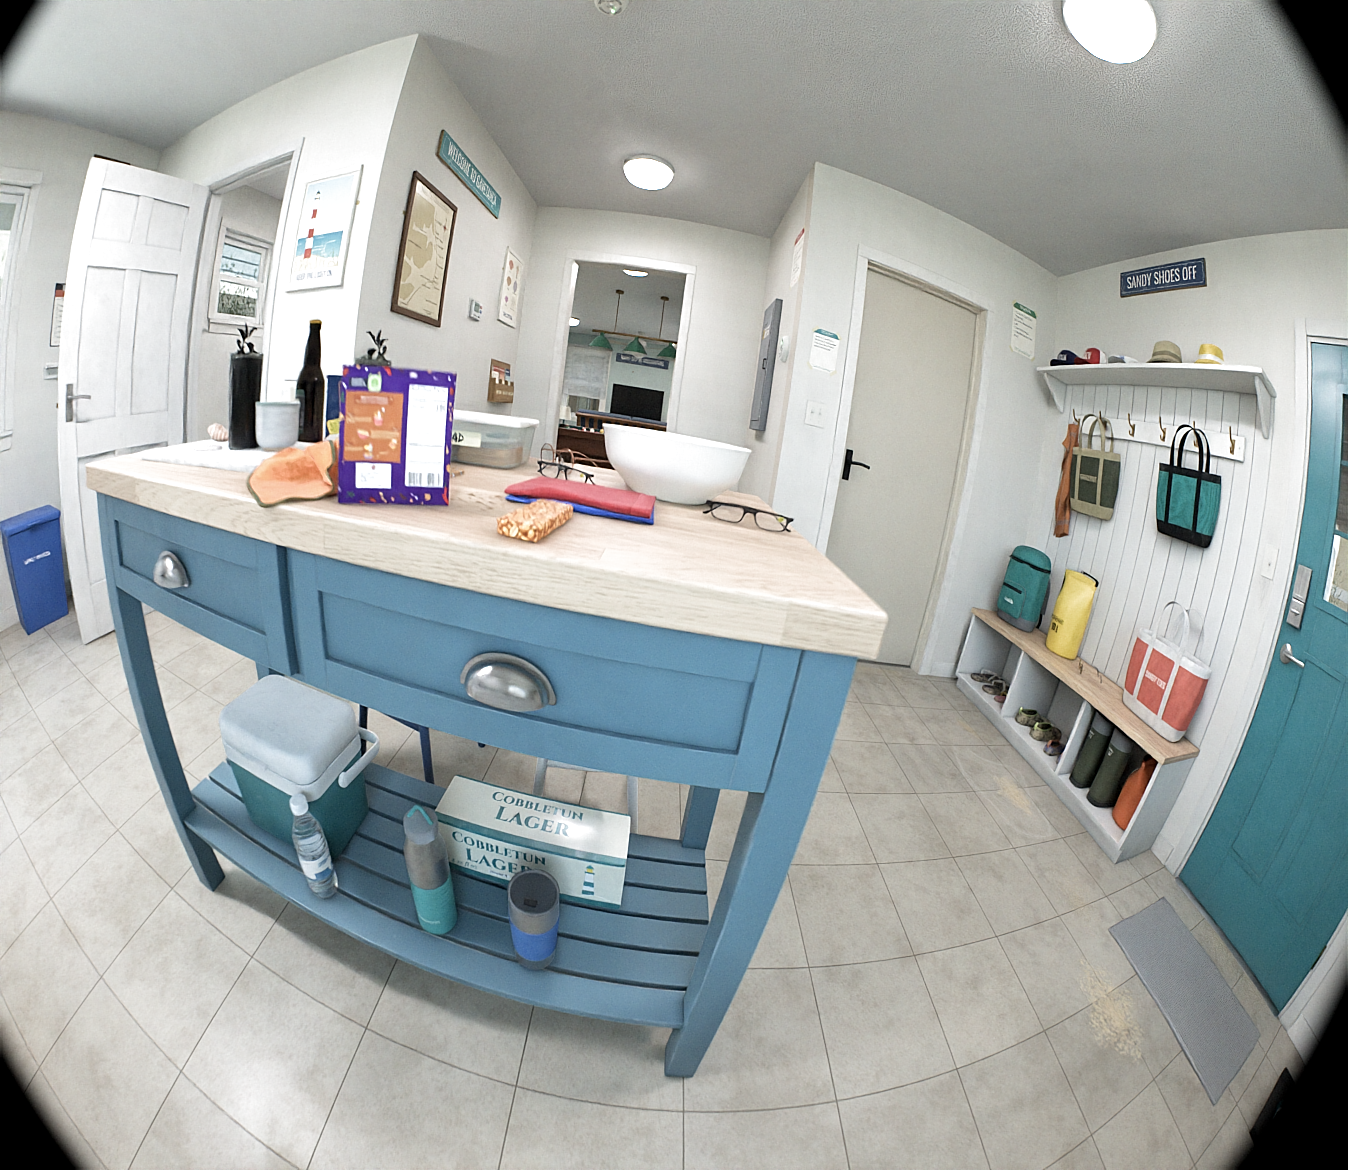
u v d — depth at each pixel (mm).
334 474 477
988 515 2332
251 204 2121
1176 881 804
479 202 2182
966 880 1109
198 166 1201
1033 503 2294
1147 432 1351
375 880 699
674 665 418
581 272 4835
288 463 451
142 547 427
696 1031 576
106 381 987
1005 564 2394
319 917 581
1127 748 1148
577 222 3119
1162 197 816
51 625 907
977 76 949
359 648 438
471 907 721
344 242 1349
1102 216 1213
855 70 1205
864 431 2340
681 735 444
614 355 9278
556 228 3132
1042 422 2182
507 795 865
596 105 1781
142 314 1107
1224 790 709
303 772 626
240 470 480
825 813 1420
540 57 1411
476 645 429
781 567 472
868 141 1628
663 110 1778
